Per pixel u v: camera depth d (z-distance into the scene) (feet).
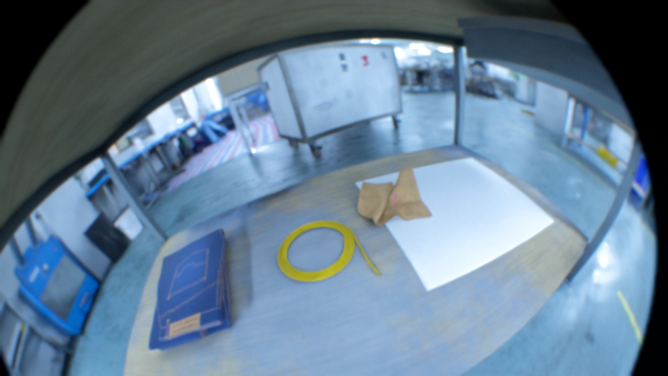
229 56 1.339
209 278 1.526
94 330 2.499
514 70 0.667
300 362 1.125
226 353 1.248
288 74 3.329
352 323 1.239
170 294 1.519
